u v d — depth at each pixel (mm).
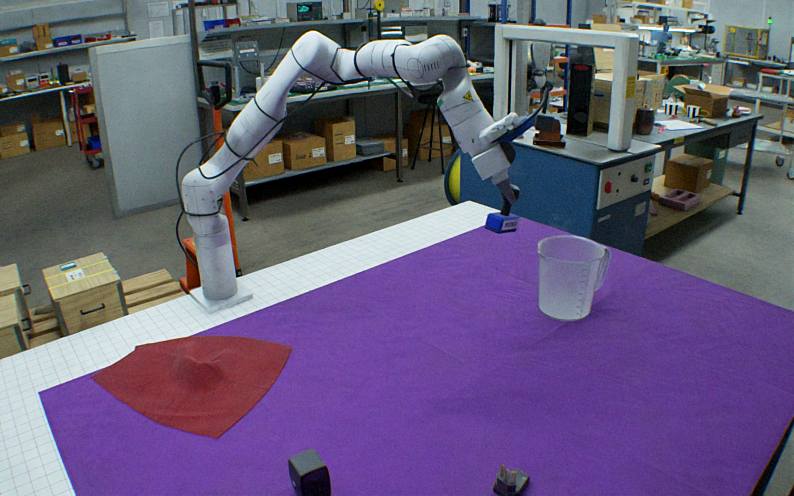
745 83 10714
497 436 966
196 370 1102
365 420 1013
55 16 6652
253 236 3714
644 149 2566
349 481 874
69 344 1229
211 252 1353
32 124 6509
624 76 2357
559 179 2542
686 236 3608
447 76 1003
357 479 878
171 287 2731
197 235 1339
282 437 969
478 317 1345
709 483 820
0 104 6548
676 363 1137
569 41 2528
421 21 5245
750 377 1070
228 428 983
